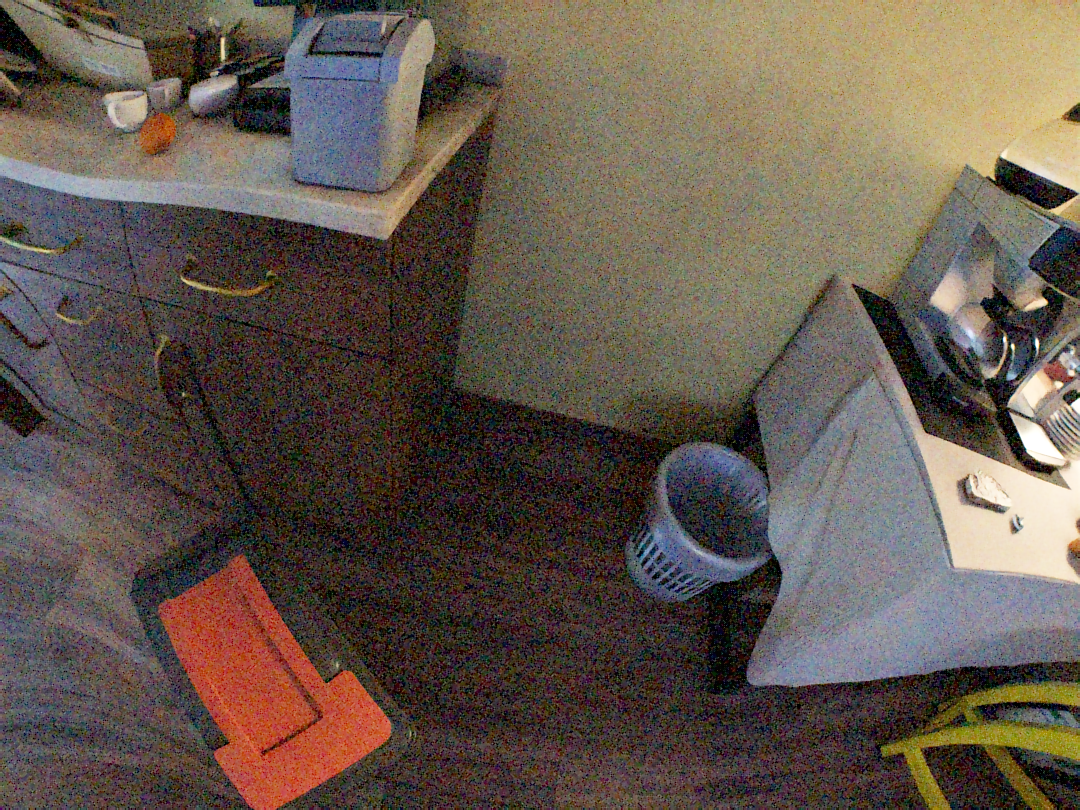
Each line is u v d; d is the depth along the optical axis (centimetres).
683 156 87.3
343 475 80.4
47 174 38.5
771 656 84.7
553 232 103.2
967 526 56.0
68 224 45.3
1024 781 84.4
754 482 112.9
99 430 87.1
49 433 98.2
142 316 57.5
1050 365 69.6
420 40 36.9
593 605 116.2
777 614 88.7
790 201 89.8
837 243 94.1
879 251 93.0
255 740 41.9
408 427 84.0
